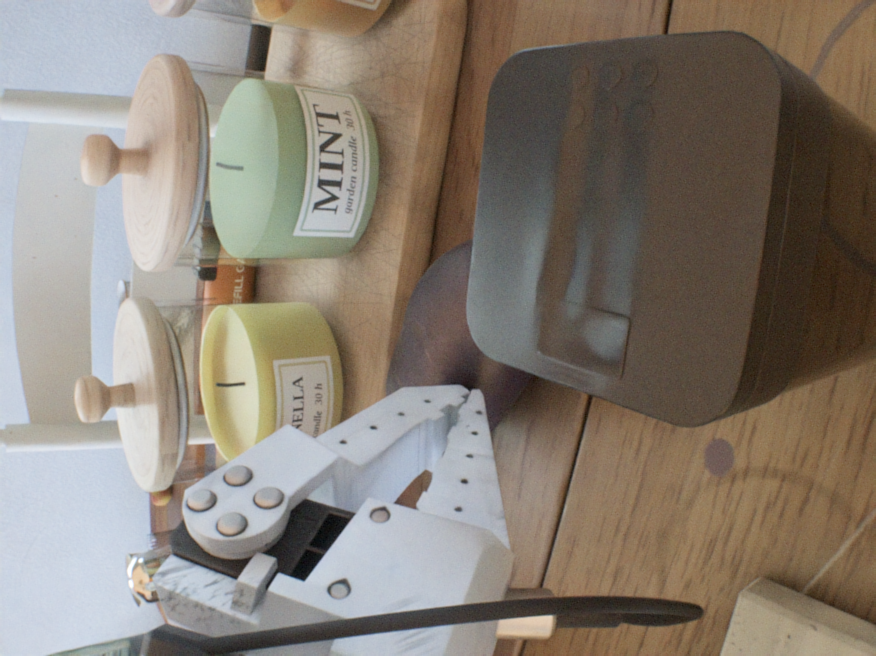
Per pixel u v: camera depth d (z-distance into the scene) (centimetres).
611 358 7.9
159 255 21.5
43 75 136.6
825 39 13.9
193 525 12.2
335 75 28.3
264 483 13.4
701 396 7.0
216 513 12.6
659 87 7.2
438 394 18.7
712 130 6.7
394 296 25.7
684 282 7.1
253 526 12.3
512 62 8.9
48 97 53.3
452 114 24.8
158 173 21.1
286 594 11.4
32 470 163.2
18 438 62.0
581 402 20.8
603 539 20.2
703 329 7.0
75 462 171.1
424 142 24.2
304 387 26.4
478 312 9.8
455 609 9.7
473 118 23.9
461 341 19.1
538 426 22.2
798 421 15.2
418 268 25.9
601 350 8.0
